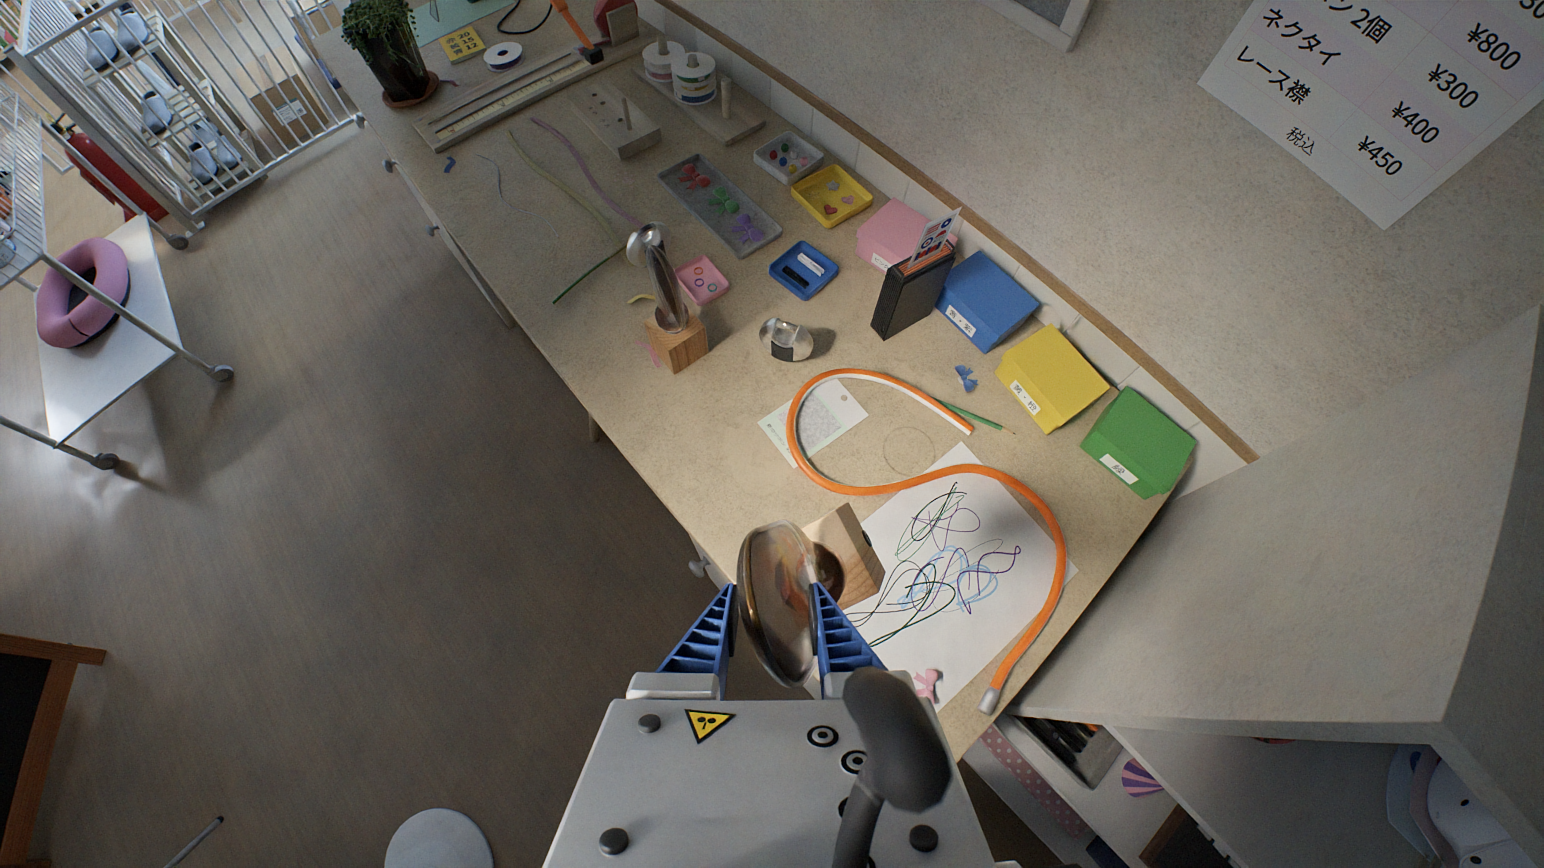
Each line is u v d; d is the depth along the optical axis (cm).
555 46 102.4
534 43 102.8
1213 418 65.8
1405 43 31.6
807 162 89.2
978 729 57.5
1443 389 38.5
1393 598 28.8
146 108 151.4
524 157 88.3
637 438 69.3
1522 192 30.6
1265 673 34.4
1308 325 50.4
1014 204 71.1
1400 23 31.1
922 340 77.4
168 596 125.7
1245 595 44.2
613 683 127.2
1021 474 69.9
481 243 80.9
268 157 194.2
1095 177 59.9
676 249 81.8
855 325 77.8
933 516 67.0
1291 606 37.5
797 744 13.8
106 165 156.5
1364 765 50.6
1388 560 31.5
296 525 136.8
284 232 178.1
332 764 114.2
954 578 64.1
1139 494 69.1
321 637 125.8
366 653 125.3
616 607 134.4
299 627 126.2
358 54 101.3
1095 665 58.6
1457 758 20.4
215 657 120.9
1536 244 31.4
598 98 91.9
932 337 77.7
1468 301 37.4
